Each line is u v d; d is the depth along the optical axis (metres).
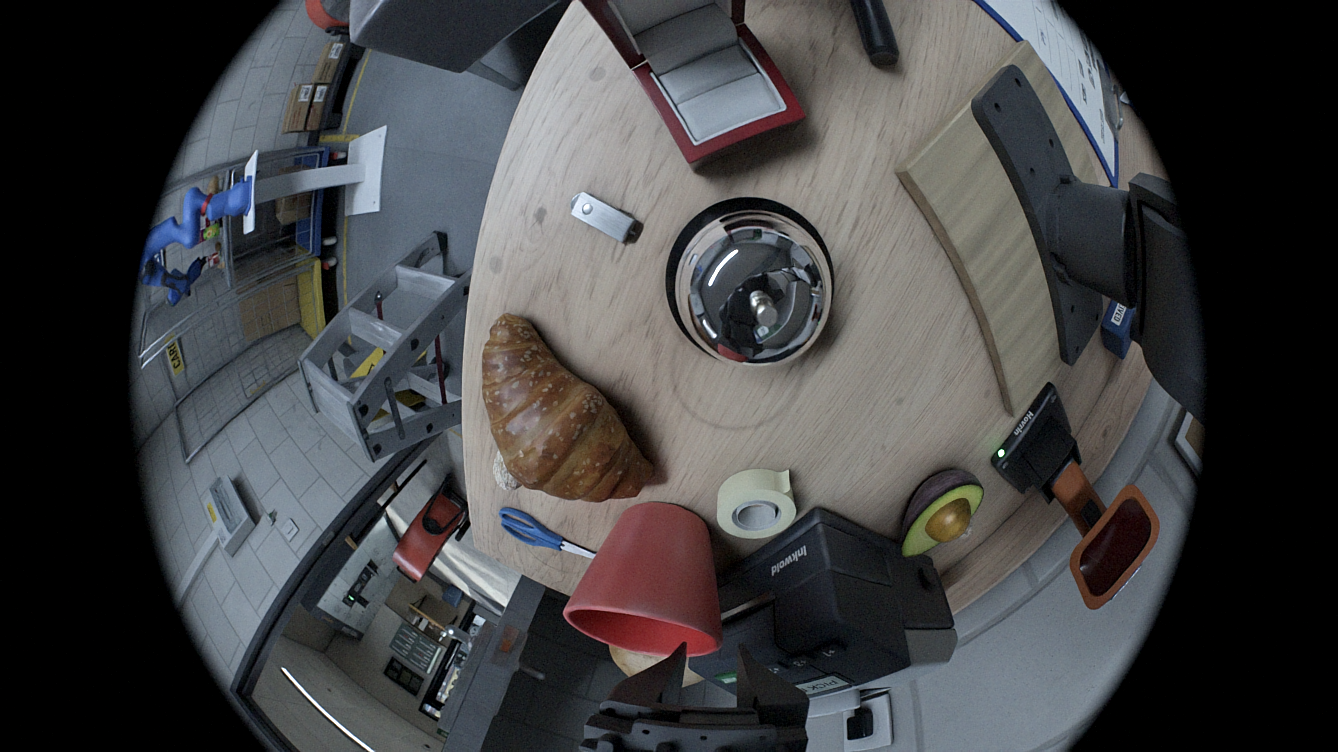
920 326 0.138
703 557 0.193
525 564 0.343
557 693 0.767
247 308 0.683
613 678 0.906
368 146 0.798
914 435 0.170
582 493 0.170
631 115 0.114
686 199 0.132
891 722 0.167
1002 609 0.147
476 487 0.273
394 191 0.943
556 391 0.160
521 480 0.165
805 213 0.126
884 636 0.123
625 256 0.150
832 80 0.088
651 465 0.203
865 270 0.132
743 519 0.207
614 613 0.207
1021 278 0.094
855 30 0.068
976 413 0.153
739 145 0.104
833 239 0.129
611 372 0.183
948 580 0.239
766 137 0.104
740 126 0.095
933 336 0.138
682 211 0.135
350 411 0.503
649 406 0.190
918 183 0.093
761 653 0.160
